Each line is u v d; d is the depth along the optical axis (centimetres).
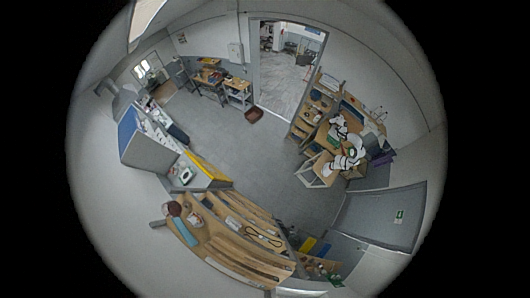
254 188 213.2
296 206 196.5
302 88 321.8
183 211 54.5
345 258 67.3
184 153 124.3
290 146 245.4
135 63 115.8
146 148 72.7
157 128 135.7
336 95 94.9
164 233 40.5
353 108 117.9
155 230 36.0
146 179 71.3
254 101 273.1
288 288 33.1
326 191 204.0
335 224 163.7
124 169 47.0
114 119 57.5
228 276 36.0
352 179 193.6
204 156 238.8
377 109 77.5
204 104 299.1
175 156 118.6
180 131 205.9
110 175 26.5
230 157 237.7
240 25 100.3
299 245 129.8
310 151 215.1
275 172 224.6
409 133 47.1
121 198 27.2
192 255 40.1
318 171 136.5
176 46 195.0
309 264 72.2
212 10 75.4
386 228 43.3
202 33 132.9
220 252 41.1
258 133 258.3
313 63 257.0
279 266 37.6
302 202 198.9
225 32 120.9
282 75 348.7
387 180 86.6
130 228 19.0
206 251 39.3
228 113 282.1
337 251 94.2
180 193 55.2
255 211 149.7
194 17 90.3
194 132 263.3
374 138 117.7
